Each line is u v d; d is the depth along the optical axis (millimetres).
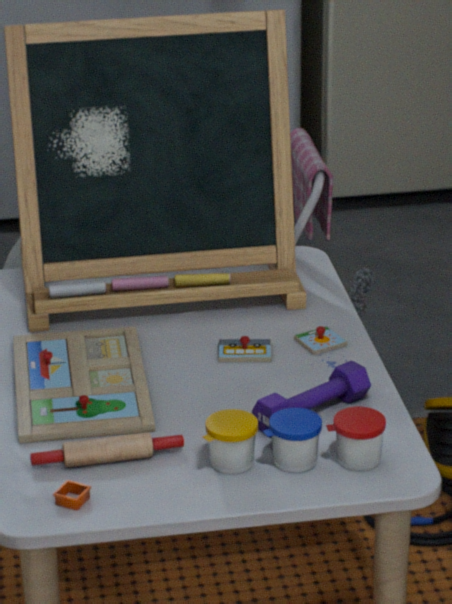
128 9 3870
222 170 2601
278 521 2092
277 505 2095
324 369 2417
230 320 2562
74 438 2248
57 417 2274
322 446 2223
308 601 2714
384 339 3557
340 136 4086
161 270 2616
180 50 2548
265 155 2606
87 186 2572
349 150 4108
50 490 2133
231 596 2729
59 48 2518
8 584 2765
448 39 4015
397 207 4206
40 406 2302
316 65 4140
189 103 2568
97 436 2252
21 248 2743
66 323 2559
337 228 4092
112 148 2564
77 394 2332
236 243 2631
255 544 2862
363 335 2512
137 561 2821
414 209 4194
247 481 2147
